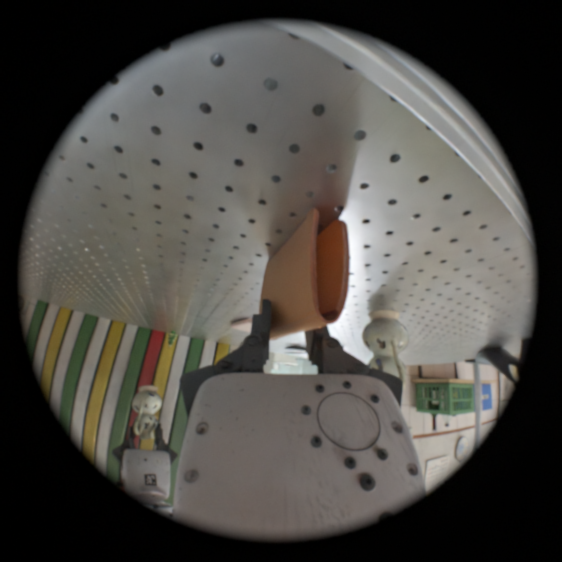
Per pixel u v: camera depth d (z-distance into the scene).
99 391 0.860
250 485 0.068
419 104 0.073
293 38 0.074
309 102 0.098
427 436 1.411
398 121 0.099
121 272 0.336
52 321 0.871
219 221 0.191
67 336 0.881
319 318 0.126
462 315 0.331
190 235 0.217
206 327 0.686
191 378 0.124
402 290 0.274
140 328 1.009
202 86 0.095
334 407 0.096
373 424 0.089
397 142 0.109
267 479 0.070
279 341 0.765
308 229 0.152
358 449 0.079
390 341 0.317
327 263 0.167
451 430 1.512
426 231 0.169
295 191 0.151
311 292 0.130
